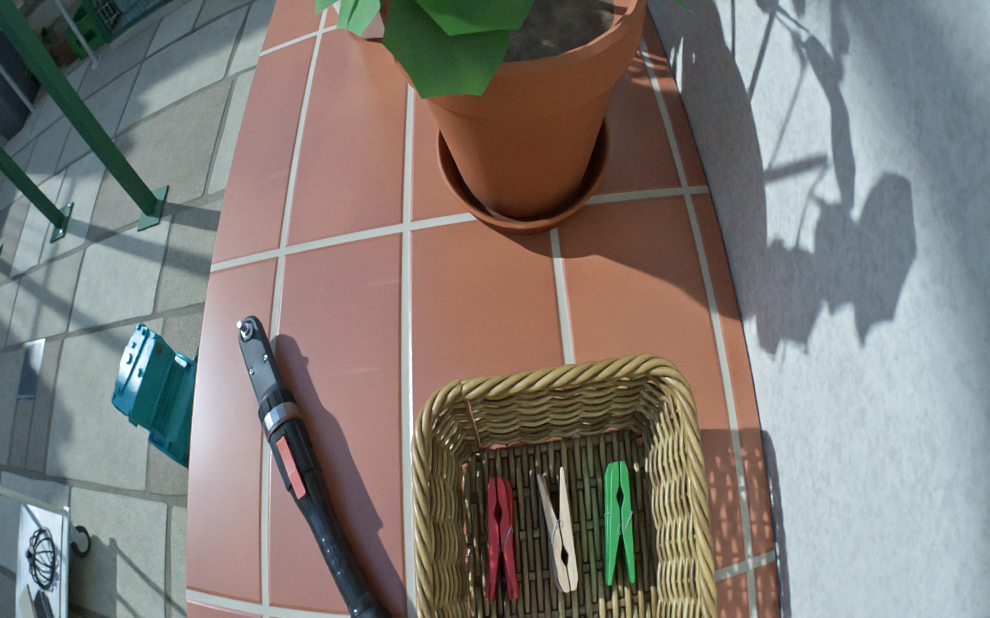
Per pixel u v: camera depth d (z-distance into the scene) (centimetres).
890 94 15.9
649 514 33.1
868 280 19.8
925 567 13.9
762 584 30.3
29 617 91.7
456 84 20.4
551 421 33.8
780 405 31.5
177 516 121.3
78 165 194.6
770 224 31.6
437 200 45.4
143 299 151.6
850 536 21.1
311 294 43.6
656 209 42.6
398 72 52.3
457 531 33.2
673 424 30.5
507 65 25.4
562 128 31.6
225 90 185.2
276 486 37.6
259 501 37.3
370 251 44.4
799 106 25.1
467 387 29.6
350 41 55.7
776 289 31.5
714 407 35.9
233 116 177.3
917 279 15.6
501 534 31.9
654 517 32.3
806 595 25.8
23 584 100.0
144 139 186.2
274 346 42.2
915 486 15.5
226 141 172.5
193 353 140.3
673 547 28.6
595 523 33.4
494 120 28.6
